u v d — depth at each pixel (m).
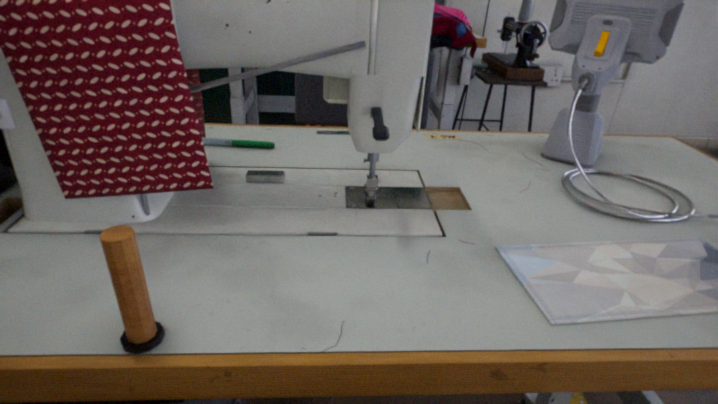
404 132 0.504
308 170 0.650
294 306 0.397
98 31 0.400
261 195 0.576
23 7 0.391
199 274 0.430
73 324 0.366
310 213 0.542
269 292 0.412
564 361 0.359
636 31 0.640
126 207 0.499
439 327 0.383
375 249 0.481
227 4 0.424
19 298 0.389
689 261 0.487
